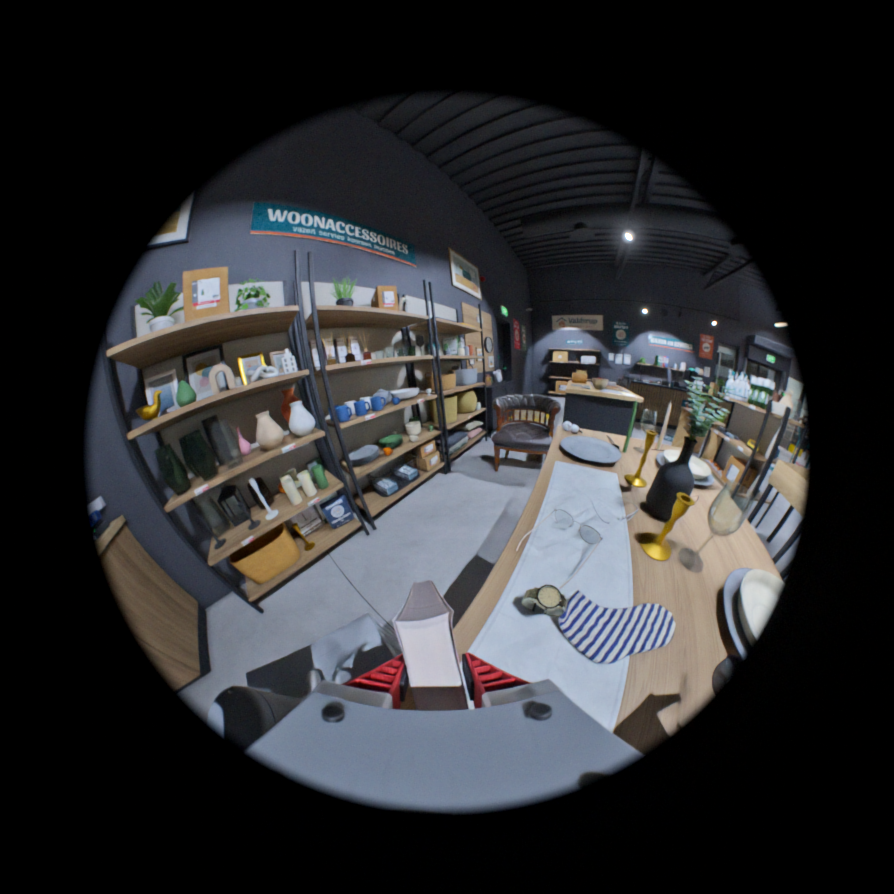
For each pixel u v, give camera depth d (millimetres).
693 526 245
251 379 598
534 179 1145
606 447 672
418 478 1757
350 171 543
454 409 2025
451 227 1704
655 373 3662
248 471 858
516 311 4138
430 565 1082
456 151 779
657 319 2963
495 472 2010
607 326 4069
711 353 2138
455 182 1397
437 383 1842
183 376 436
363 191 746
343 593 887
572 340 4949
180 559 433
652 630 125
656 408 2661
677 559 205
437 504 1632
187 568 462
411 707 119
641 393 2787
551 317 5009
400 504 1669
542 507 452
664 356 3147
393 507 1636
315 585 912
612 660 119
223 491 661
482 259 2468
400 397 1530
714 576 126
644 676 78
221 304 376
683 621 108
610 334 4121
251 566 663
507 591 273
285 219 498
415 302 1666
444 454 1977
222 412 677
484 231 2326
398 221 1149
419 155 794
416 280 1593
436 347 1573
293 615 698
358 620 282
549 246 3039
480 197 1746
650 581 200
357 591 908
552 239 2740
